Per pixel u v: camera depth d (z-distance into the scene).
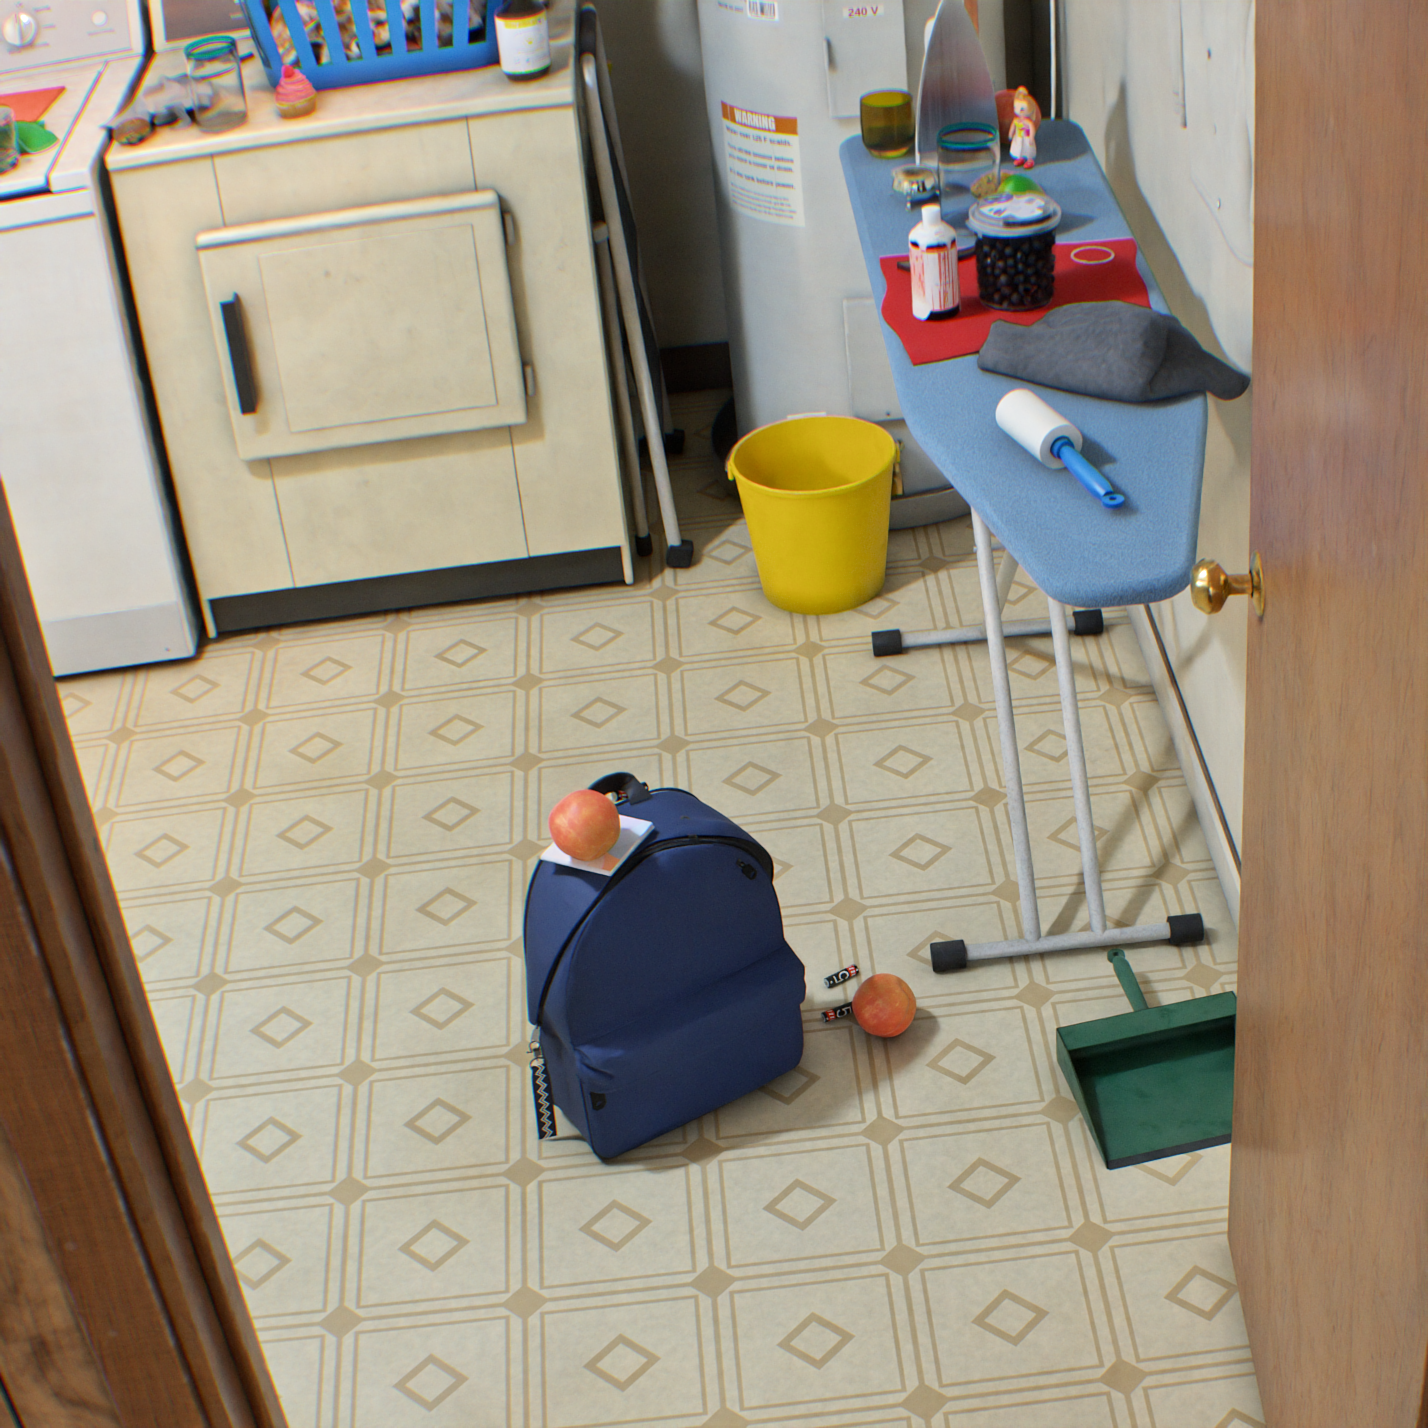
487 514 4.146
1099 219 3.346
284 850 3.781
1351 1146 2.183
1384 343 1.756
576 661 4.138
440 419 3.983
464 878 3.705
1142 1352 2.959
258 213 3.742
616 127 4.237
